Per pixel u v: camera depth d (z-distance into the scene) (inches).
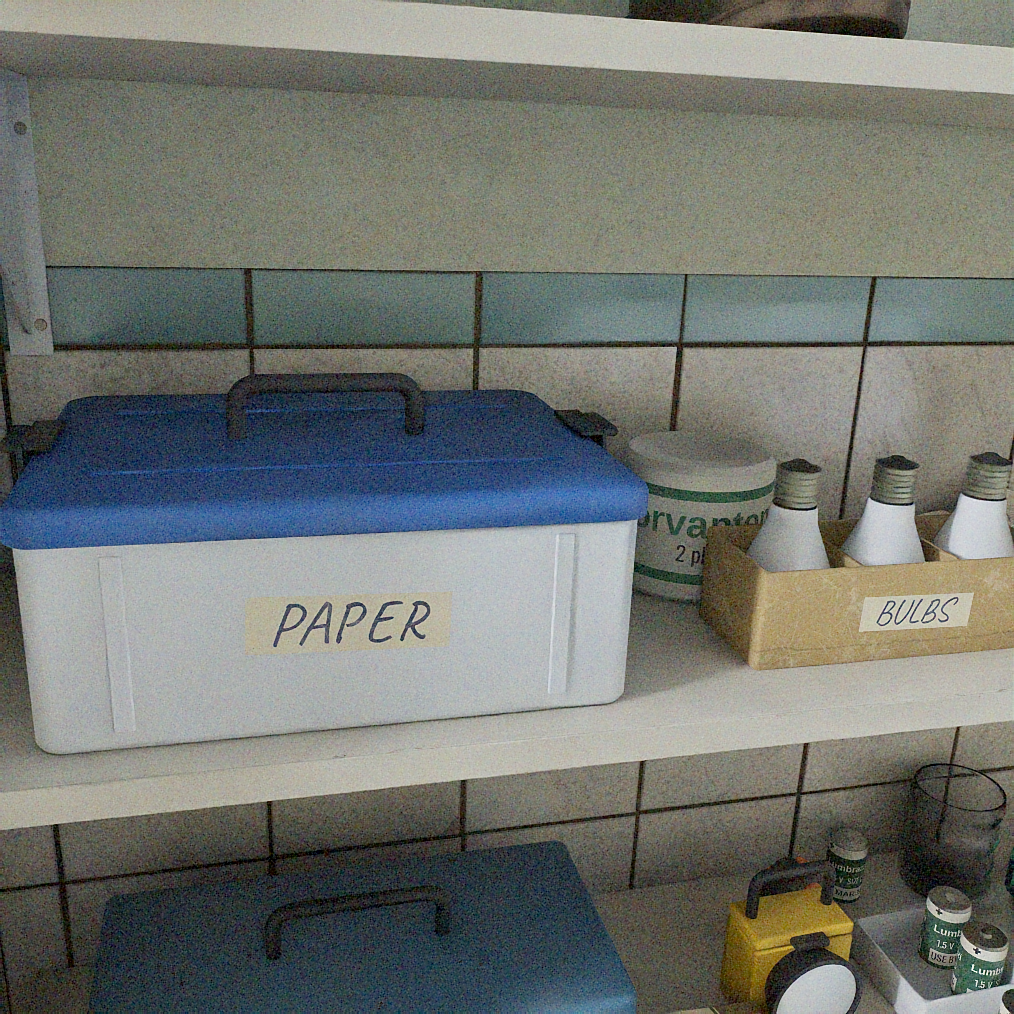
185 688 19.71
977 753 39.02
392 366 28.99
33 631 18.71
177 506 18.52
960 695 23.30
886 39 18.09
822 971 29.61
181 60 18.82
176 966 25.86
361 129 26.85
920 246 31.82
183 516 18.50
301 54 16.83
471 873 29.66
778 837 37.92
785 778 37.13
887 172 30.78
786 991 29.51
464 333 29.17
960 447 34.47
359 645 20.29
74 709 19.30
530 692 21.60
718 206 29.83
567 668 21.63
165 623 19.21
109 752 19.85
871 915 33.95
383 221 27.71
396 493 19.56
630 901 36.17
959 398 33.86
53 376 26.88
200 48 16.49
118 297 26.68
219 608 19.37
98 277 26.41
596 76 18.79
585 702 22.04
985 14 29.96
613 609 21.46
